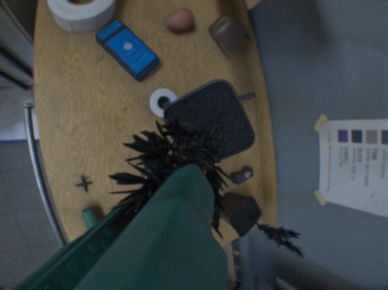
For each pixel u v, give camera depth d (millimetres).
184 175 52
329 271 347
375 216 249
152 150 70
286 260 505
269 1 397
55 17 261
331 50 296
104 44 315
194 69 437
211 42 460
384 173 234
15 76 583
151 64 361
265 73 490
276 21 402
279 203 524
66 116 312
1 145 791
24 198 858
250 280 726
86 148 331
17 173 843
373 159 254
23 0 270
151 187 58
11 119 720
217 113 193
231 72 488
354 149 292
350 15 232
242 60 508
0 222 754
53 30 285
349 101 289
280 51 421
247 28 469
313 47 333
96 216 314
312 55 342
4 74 515
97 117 341
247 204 398
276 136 501
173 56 412
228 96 182
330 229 356
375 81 229
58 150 305
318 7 286
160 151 74
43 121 290
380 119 233
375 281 224
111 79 351
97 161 341
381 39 196
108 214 54
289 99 434
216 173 119
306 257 426
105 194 347
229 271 816
